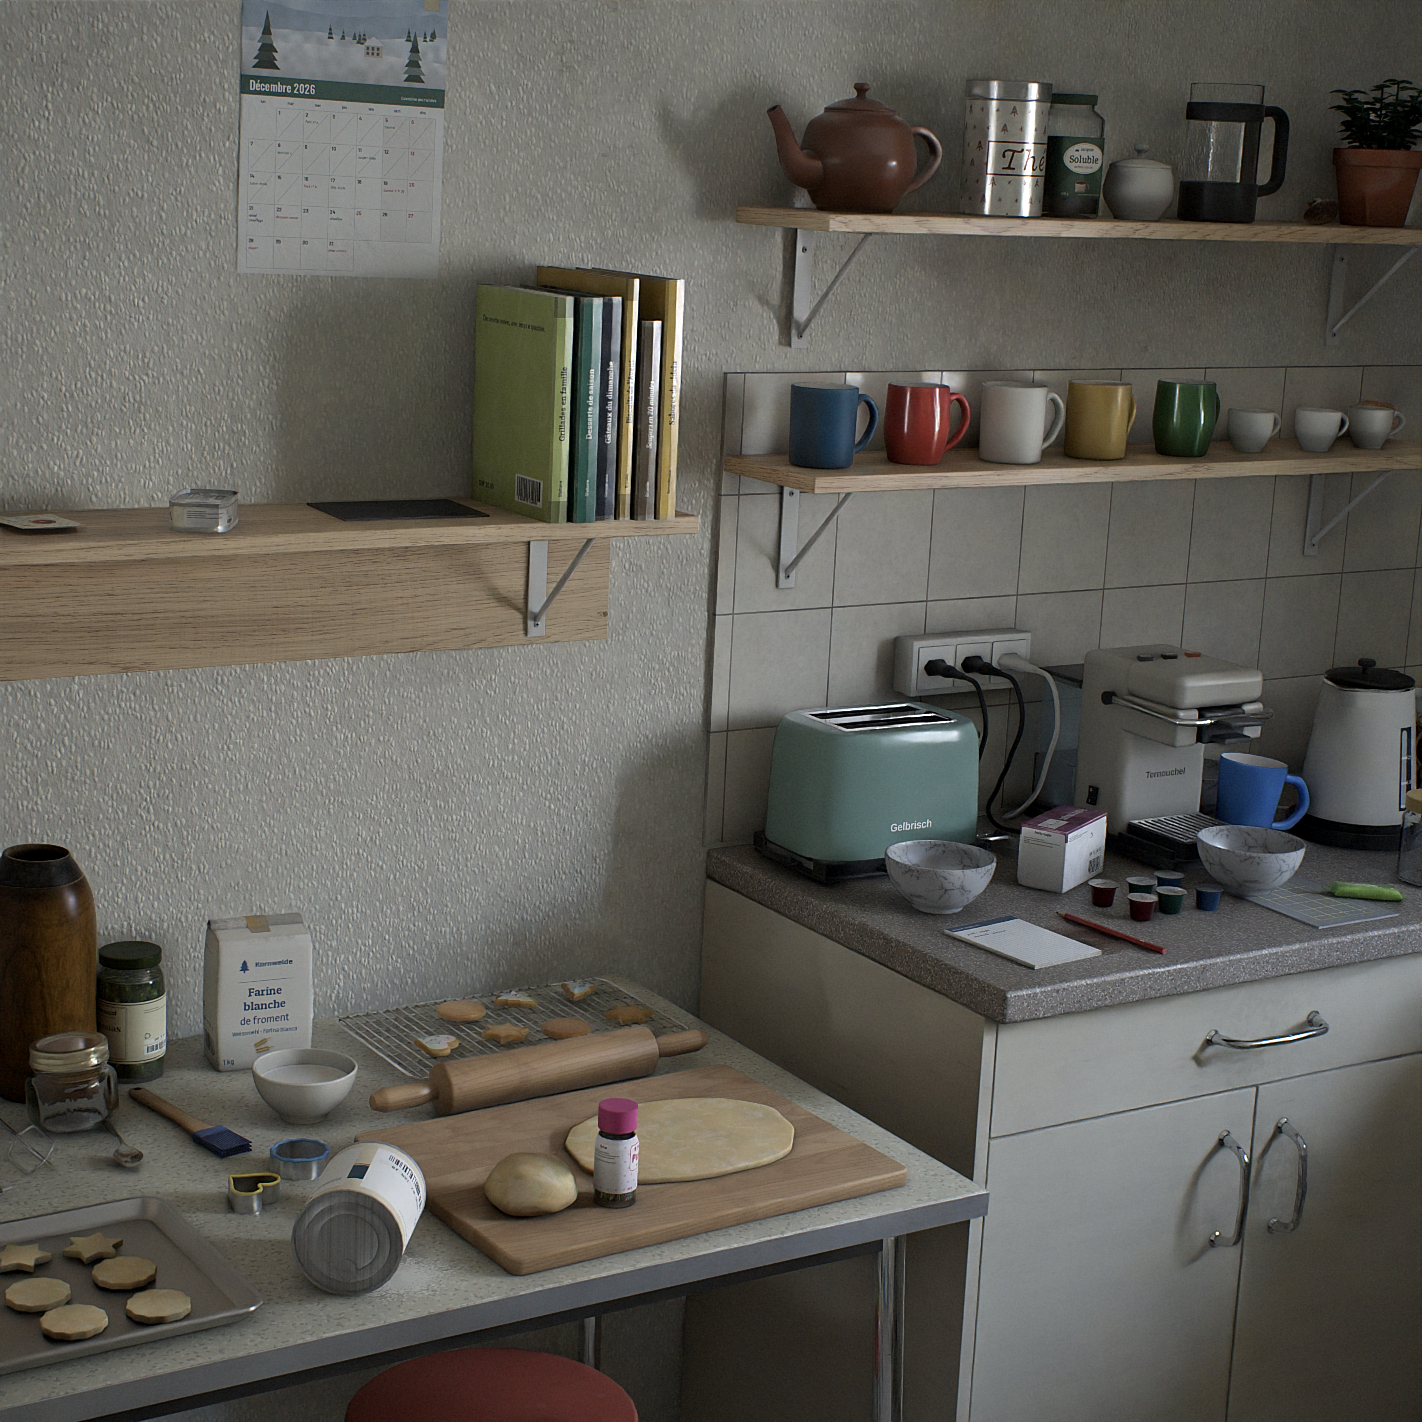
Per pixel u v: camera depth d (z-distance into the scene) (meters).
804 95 3.128
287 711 2.938
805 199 3.159
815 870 3.129
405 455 2.949
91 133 2.684
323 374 2.875
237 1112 2.720
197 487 2.825
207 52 2.731
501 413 2.894
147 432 2.783
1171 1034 2.959
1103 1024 2.899
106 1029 2.774
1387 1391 3.295
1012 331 3.369
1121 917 3.059
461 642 3.026
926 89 3.219
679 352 2.850
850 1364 3.082
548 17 2.929
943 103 3.237
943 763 3.177
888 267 3.245
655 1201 2.499
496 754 3.094
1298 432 3.495
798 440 3.072
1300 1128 3.107
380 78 2.837
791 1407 3.203
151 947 2.800
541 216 2.976
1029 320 3.380
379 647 2.971
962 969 2.837
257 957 2.819
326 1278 2.311
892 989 2.947
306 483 2.892
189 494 2.726
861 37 3.153
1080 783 3.369
